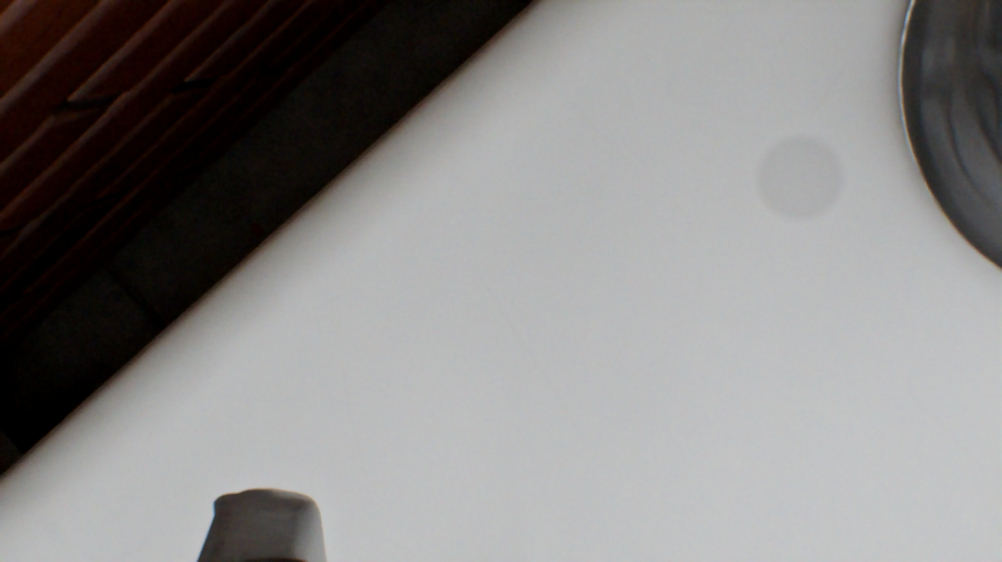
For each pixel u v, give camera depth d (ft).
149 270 3.852
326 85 3.699
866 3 0.798
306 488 0.893
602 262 0.843
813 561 0.854
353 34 3.680
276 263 0.883
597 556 0.873
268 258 0.889
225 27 2.581
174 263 3.838
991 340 0.818
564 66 0.829
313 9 3.011
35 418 3.971
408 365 0.870
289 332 0.878
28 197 2.586
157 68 2.499
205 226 3.809
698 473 0.856
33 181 2.563
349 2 3.241
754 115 0.816
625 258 0.840
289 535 0.590
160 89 2.620
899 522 0.843
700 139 0.823
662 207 0.832
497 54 0.848
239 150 3.761
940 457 0.833
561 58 0.830
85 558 0.923
